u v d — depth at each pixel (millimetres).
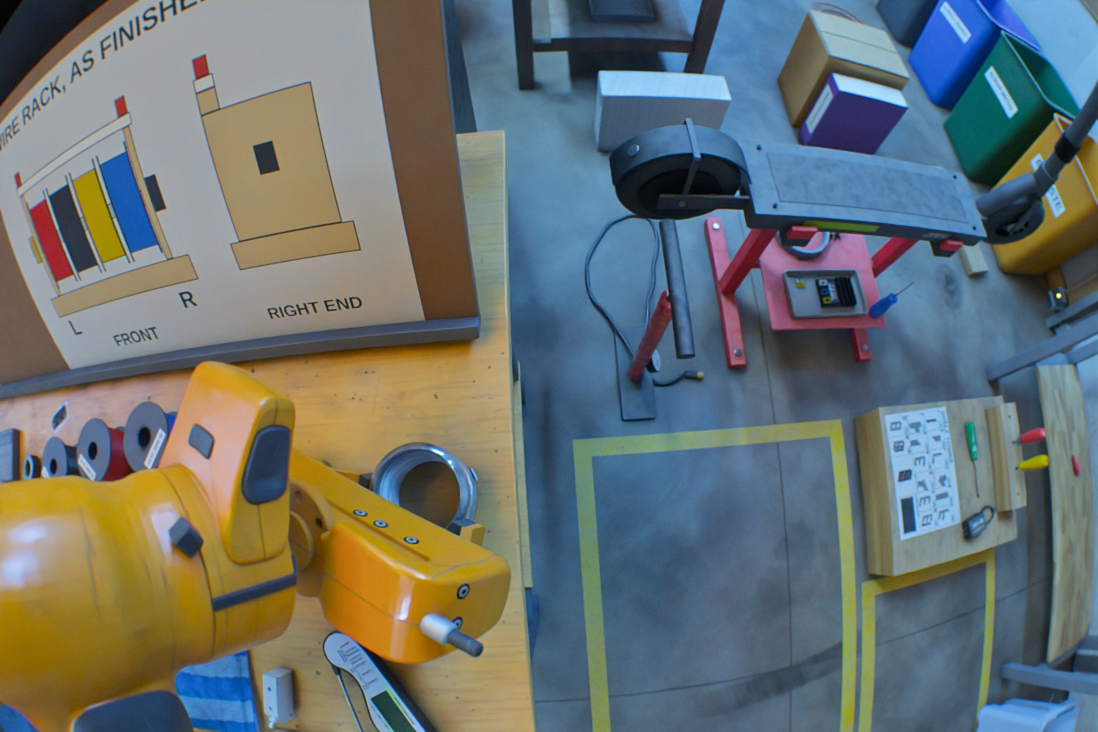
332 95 262
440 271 366
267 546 192
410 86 267
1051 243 1147
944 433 1164
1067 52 900
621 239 1380
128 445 342
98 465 336
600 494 1243
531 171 1418
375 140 289
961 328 1371
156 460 341
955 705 1126
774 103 1514
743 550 1224
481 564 254
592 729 1123
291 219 319
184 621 152
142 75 211
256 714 342
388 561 220
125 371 378
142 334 365
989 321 1383
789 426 1289
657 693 1146
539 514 1230
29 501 106
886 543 1134
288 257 340
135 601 132
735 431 1282
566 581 1199
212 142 265
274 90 251
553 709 1132
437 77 266
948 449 1155
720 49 1562
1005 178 1277
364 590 225
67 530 115
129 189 269
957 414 1176
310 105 264
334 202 315
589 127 1458
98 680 109
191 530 154
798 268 1169
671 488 1250
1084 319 1215
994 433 1140
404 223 335
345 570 229
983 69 1192
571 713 1131
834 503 1252
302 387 402
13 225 240
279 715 321
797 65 1364
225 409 190
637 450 1266
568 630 1175
